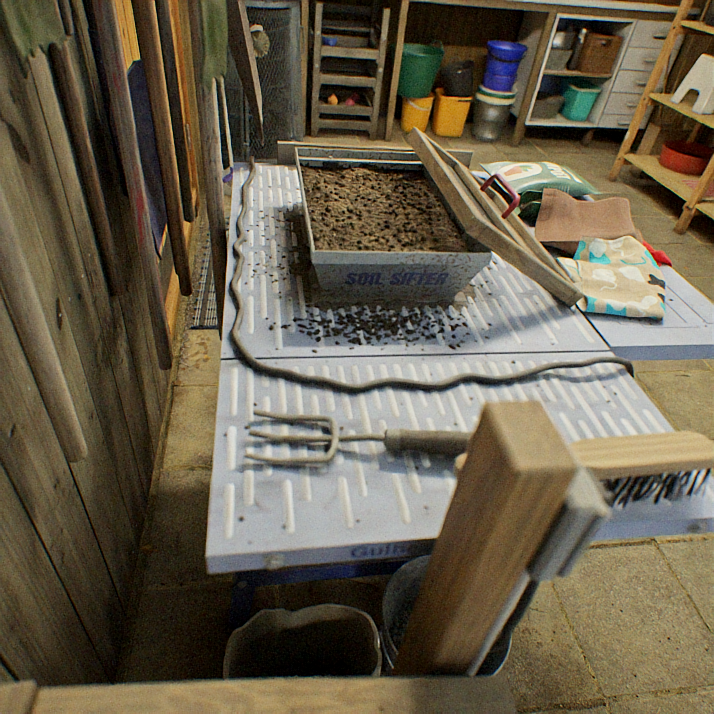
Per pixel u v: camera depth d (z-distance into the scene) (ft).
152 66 2.767
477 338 2.526
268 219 3.274
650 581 4.741
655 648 4.302
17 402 2.236
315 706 1.450
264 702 1.418
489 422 1.200
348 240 2.686
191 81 8.507
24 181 2.374
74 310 2.937
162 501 4.890
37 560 2.409
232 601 3.902
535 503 1.159
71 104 2.837
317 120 12.696
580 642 4.279
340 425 2.024
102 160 3.526
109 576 3.485
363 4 12.891
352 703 1.486
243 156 10.552
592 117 13.760
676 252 9.845
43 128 2.596
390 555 1.728
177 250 3.484
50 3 2.121
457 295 2.794
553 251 3.298
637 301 2.851
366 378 2.242
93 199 3.178
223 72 2.092
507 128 14.918
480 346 2.487
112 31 2.443
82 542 2.987
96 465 3.247
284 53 9.960
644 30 12.425
